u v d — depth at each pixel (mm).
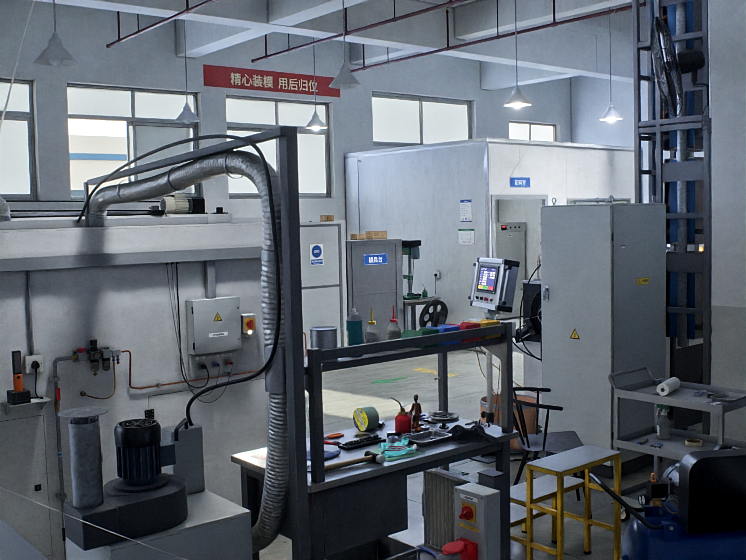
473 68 15370
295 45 12948
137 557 2961
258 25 9984
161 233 4705
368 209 13229
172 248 4750
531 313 7159
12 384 4225
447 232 11931
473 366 10523
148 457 3104
